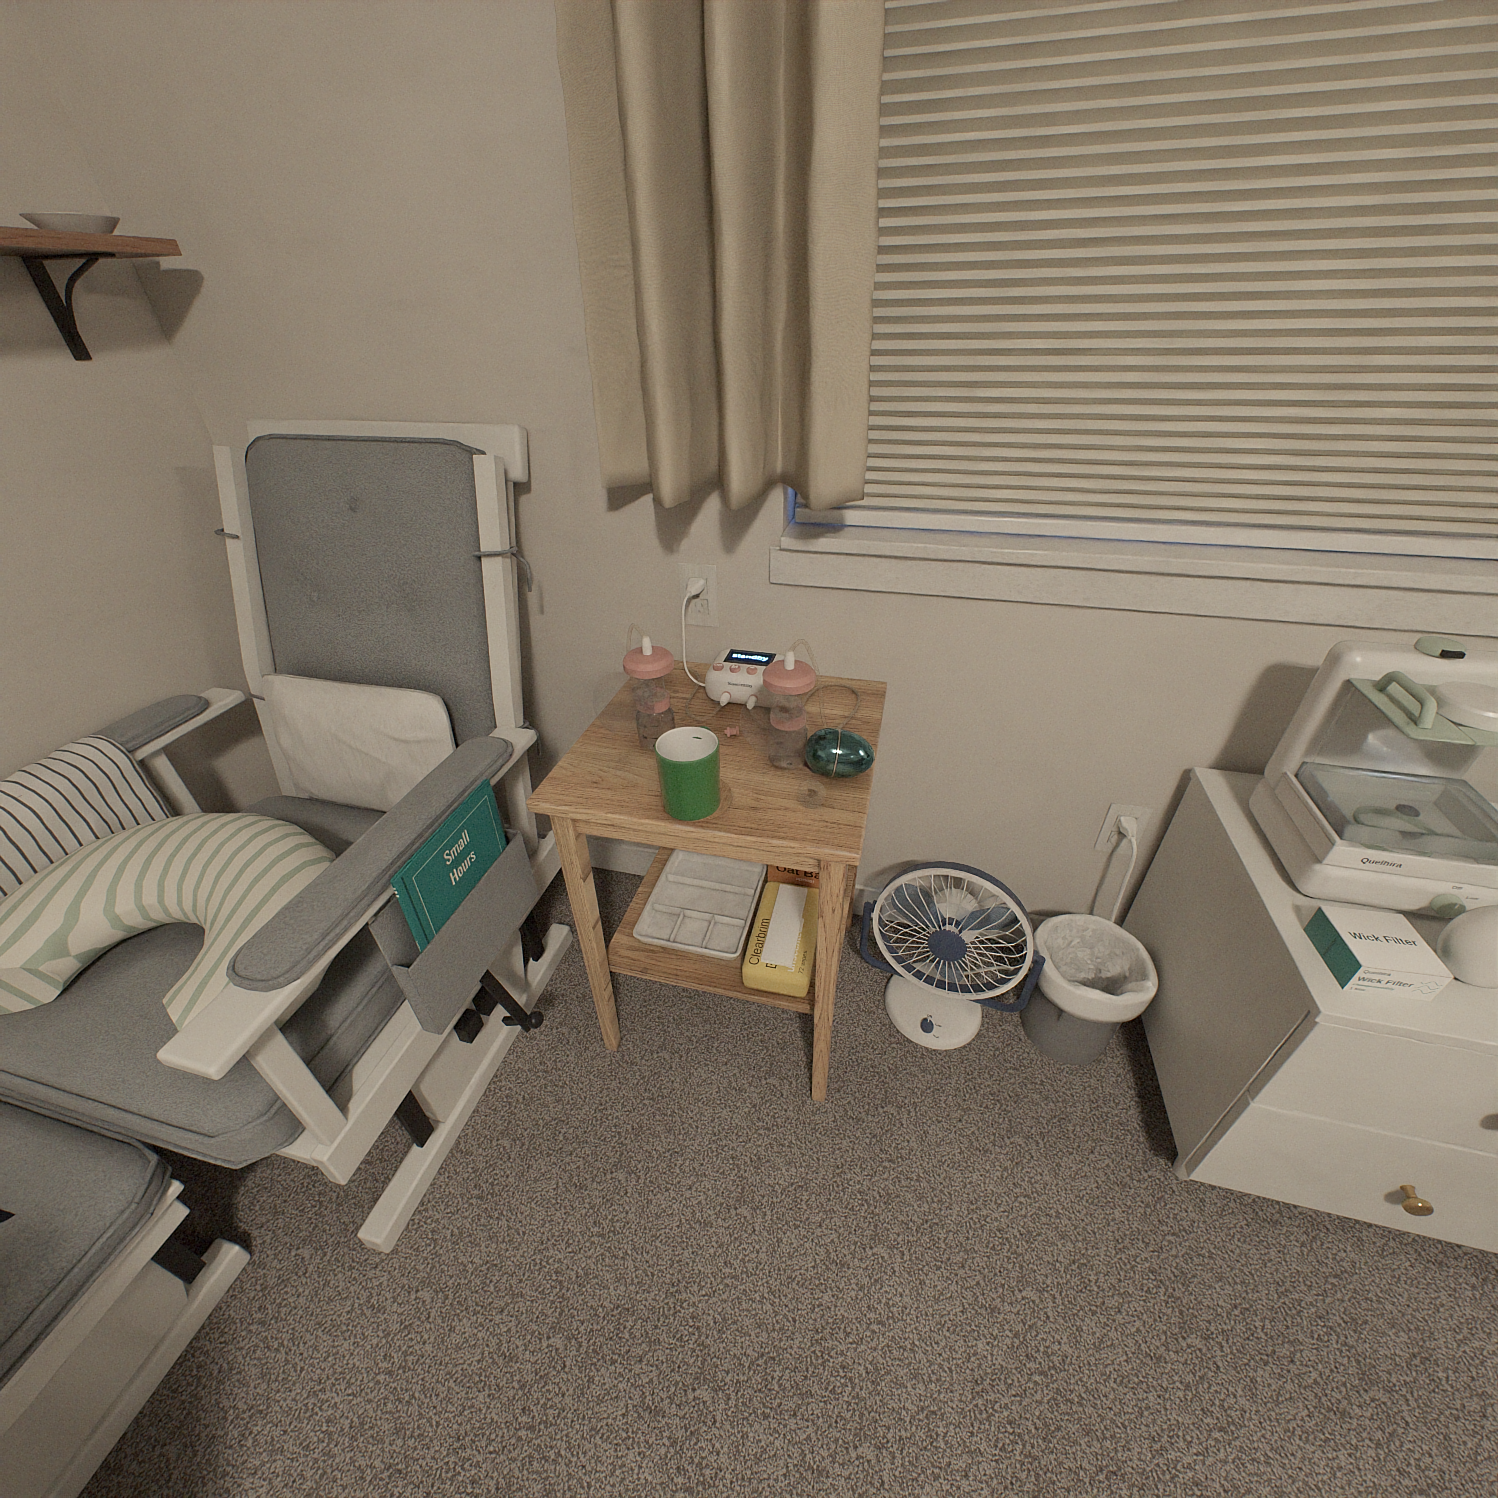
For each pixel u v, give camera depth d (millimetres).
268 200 959
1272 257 768
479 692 1100
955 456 963
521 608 1254
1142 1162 1050
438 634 1071
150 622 1153
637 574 1151
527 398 1026
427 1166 1027
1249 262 780
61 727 1048
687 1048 1224
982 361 890
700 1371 854
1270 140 712
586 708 1354
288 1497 769
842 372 787
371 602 1071
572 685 1329
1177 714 1050
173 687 1203
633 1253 961
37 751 1023
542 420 1040
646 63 652
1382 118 687
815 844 786
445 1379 852
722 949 1147
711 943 1158
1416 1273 925
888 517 1027
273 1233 990
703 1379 847
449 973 866
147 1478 784
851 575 1045
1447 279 744
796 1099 1142
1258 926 843
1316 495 877
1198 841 1029
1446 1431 797
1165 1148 1066
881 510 1033
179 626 1200
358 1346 880
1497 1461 776
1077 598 978
